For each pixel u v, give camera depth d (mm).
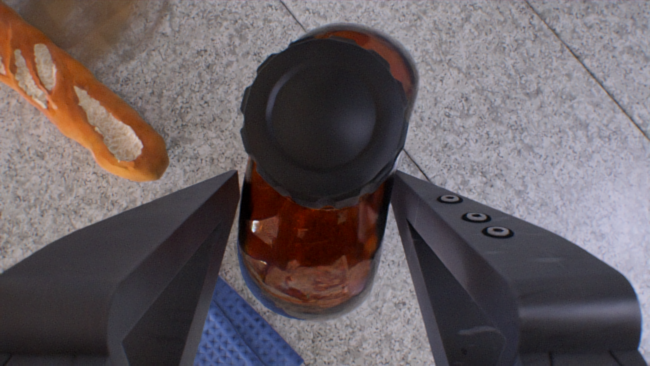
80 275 75
